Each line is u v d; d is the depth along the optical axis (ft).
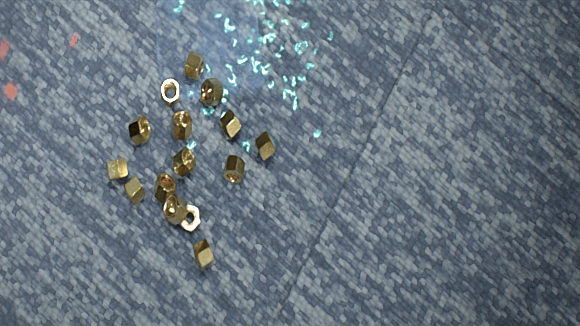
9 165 2.378
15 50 2.428
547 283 2.327
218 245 2.344
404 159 2.379
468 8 2.445
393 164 2.377
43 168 2.377
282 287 2.326
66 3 2.449
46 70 2.419
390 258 2.338
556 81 2.412
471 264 2.335
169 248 2.343
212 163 2.378
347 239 2.346
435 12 2.443
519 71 2.417
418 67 2.419
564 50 2.426
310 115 2.398
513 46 2.428
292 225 2.352
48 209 2.359
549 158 2.379
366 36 2.433
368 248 2.342
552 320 2.312
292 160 2.379
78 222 2.354
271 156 2.381
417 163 2.377
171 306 2.319
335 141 2.387
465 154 2.381
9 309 2.318
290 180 2.371
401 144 2.385
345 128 2.393
